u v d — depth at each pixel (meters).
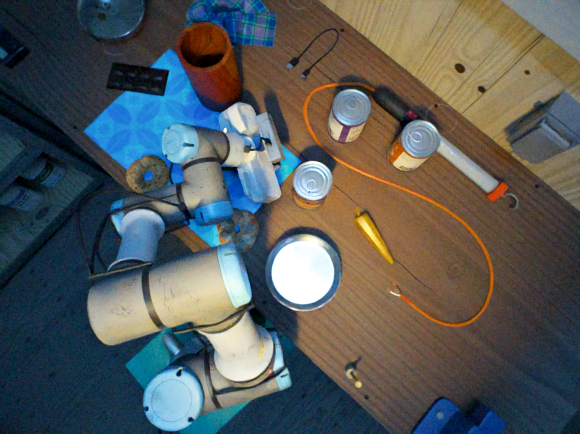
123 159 0.844
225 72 0.720
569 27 0.517
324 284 0.797
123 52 0.884
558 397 0.780
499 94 0.745
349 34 0.898
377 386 0.779
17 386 1.614
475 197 0.842
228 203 0.617
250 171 0.723
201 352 0.707
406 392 0.778
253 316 1.321
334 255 0.781
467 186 0.846
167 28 0.895
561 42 0.541
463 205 0.839
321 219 0.830
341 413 1.616
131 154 0.846
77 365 1.631
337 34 0.895
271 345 0.579
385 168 0.850
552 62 0.612
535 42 0.606
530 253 0.825
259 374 0.559
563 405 0.777
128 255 0.491
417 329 0.797
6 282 1.681
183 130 0.593
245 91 0.873
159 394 0.571
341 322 0.797
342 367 0.784
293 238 0.788
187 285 0.418
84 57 0.881
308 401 1.621
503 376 0.785
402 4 0.740
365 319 0.799
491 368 0.787
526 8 0.539
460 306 0.806
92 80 0.873
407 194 0.841
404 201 0.839
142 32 0.893
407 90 0.879
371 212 0.834
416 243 0.825
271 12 0.896
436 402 0.764
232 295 0.425
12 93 1.457
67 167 1.620
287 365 0.623
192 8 0.875
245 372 0.550
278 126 0.861
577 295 0.812
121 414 1.603
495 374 0.785
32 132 1.181
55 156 1.336
